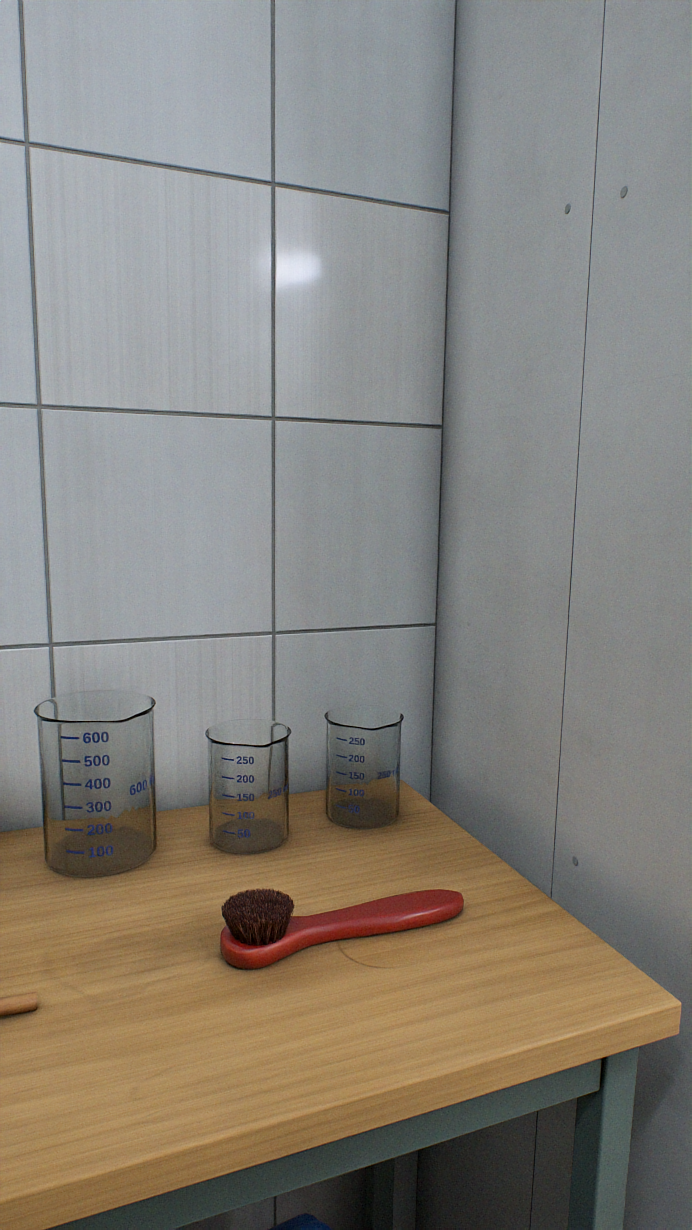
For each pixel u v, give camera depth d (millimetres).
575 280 578
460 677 768
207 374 683
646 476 520
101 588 679
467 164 710
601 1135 471
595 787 584
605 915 580
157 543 690
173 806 734
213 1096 380
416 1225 929
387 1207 845
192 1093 382
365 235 715
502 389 675
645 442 519
